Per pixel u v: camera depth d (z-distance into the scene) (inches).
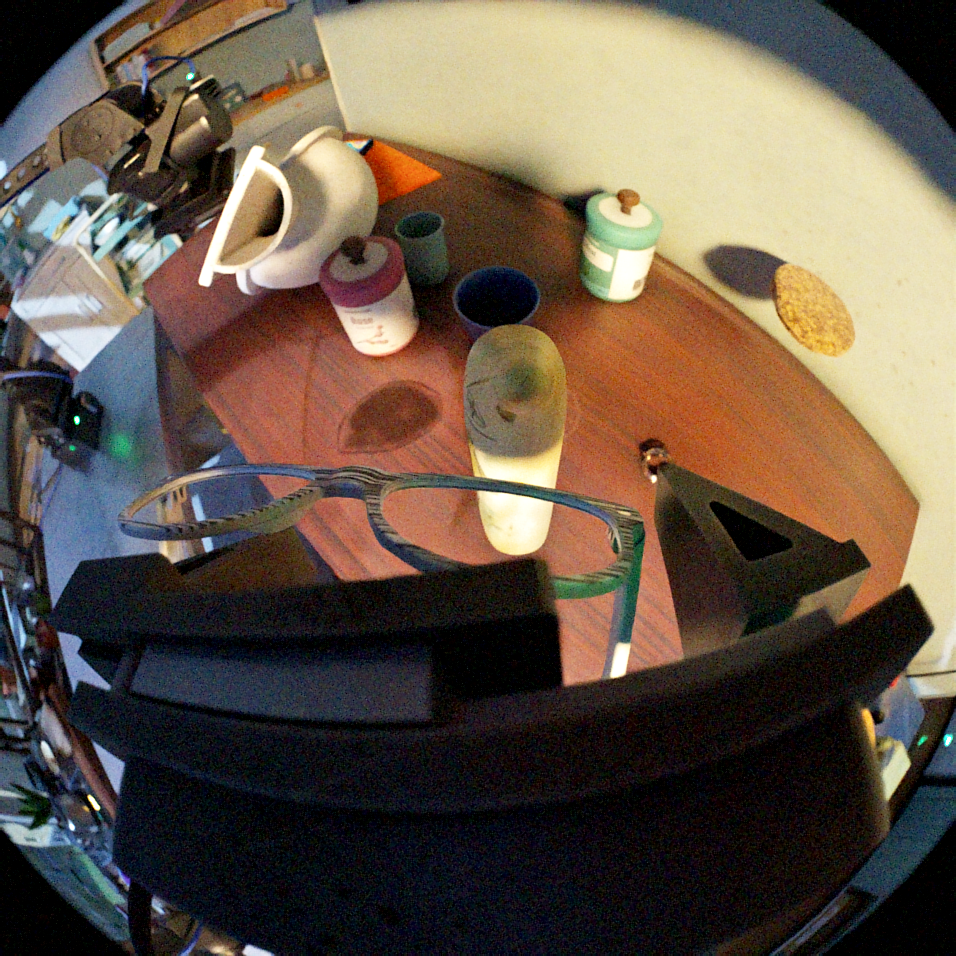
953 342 5.29
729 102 6.64
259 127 49.14
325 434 12.23
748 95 5.90
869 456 10.60
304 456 12.05
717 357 12.21
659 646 9.60
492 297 12.62
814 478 10.60
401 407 12.29
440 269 13.15
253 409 12.79
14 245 27.86
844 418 11.16
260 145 52.61
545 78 10.15
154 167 7.41
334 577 38.42
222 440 50.01
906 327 7.03
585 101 10.20
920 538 10.46
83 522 18.22
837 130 4.46
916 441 8.89
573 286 13.45
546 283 13.56
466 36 9.69
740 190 9.18
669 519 3.51
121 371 21.85
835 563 2.20
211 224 17.55
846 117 3.75
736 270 11.90
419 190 16.11
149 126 6.16
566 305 13.17
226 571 2.72
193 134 7.43
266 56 44.03
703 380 11.95
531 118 12.41
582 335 12.73
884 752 9.09
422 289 13.83
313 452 12.07
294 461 12.02
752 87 5.53
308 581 4.00
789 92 4.68
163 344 23.84
